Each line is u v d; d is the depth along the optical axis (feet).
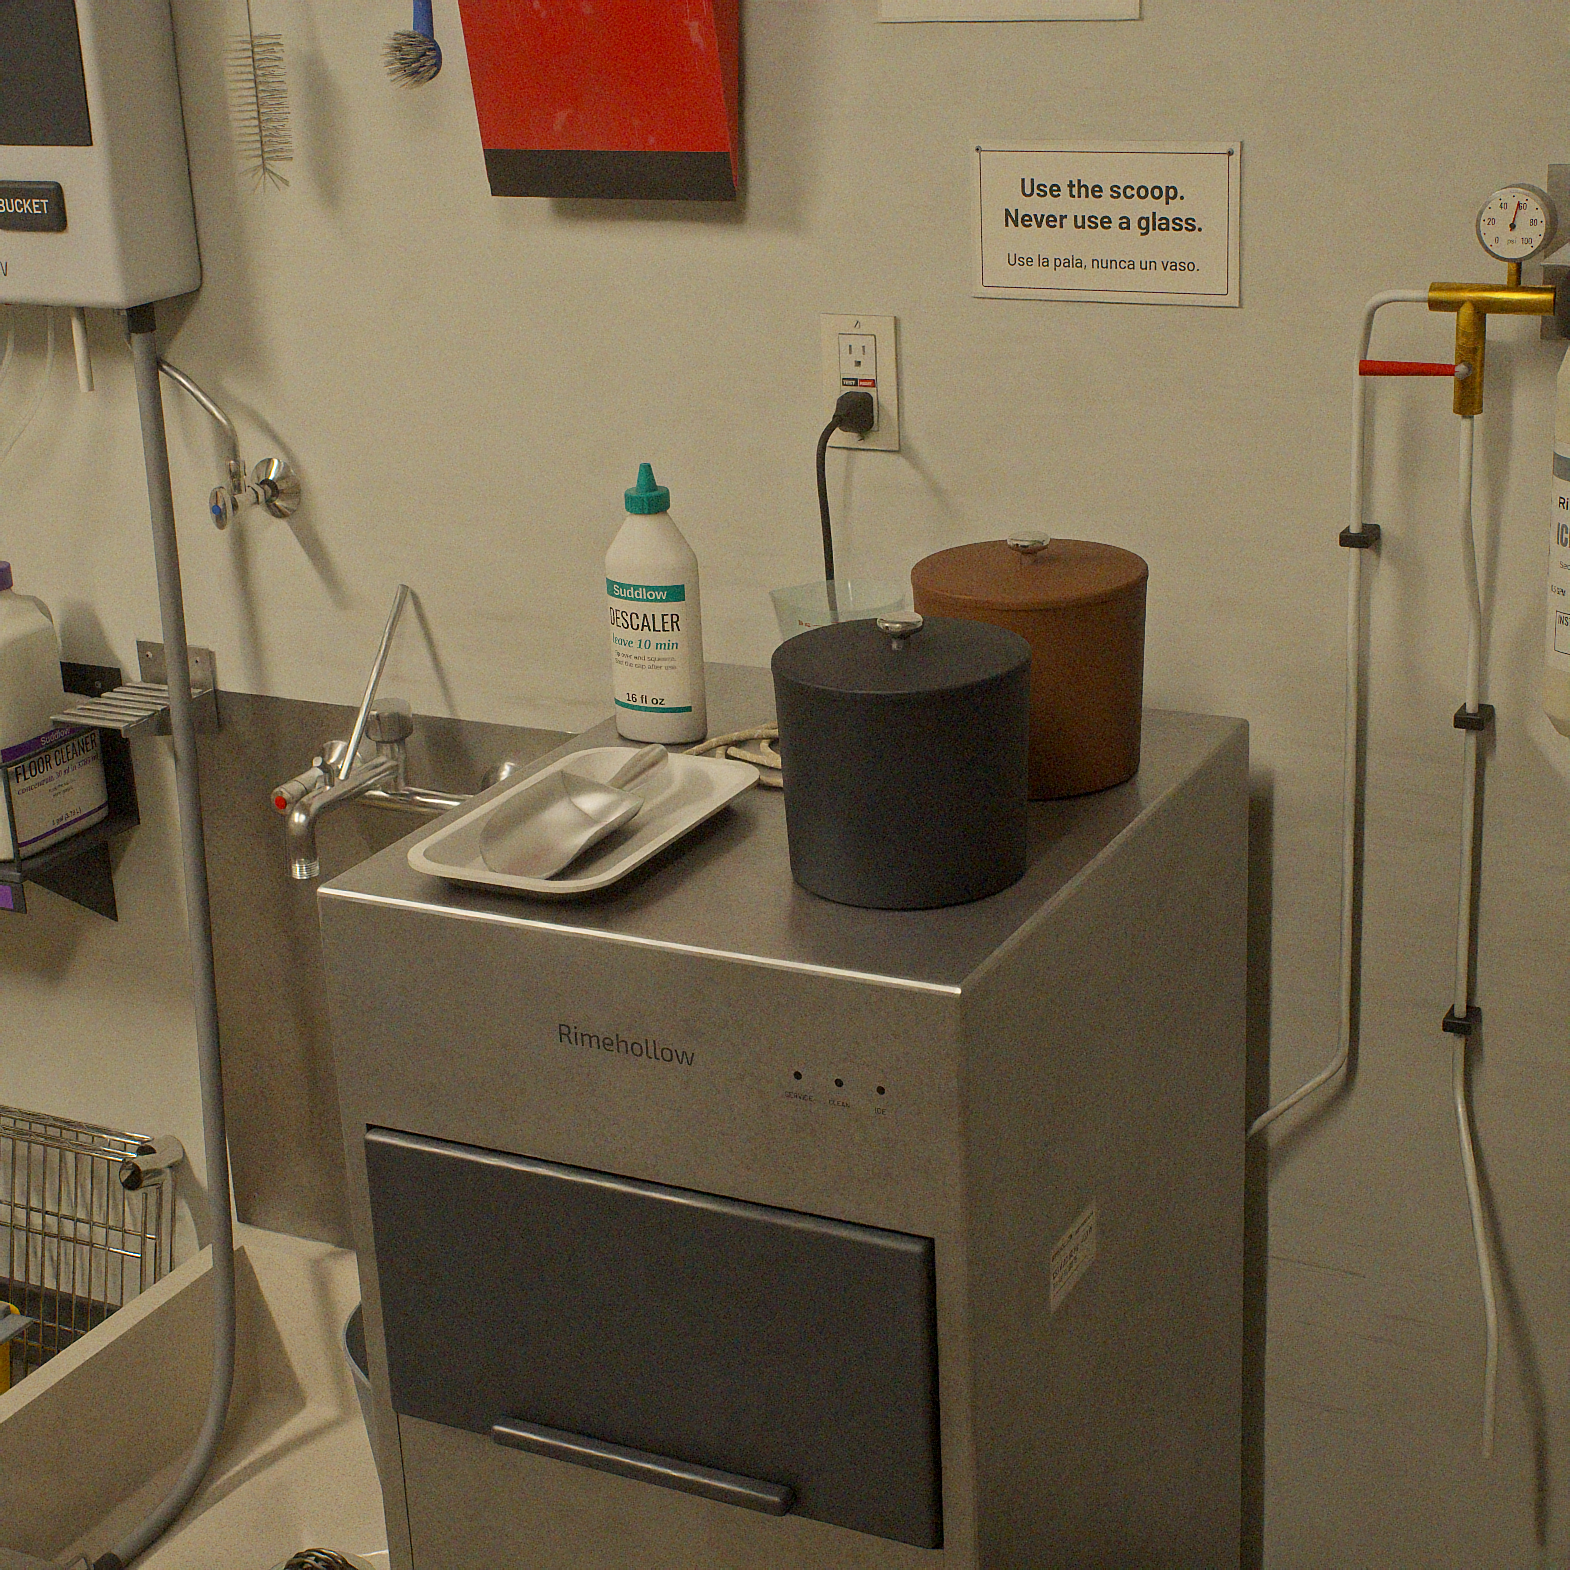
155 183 8.371
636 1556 6.581
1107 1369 6.775
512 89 7.701
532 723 8.608
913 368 7.623
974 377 7.548
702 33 7.354
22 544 9.353
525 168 7.803
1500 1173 7.581
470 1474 6.750
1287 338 7.110
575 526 8.301
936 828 5.999
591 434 8.172
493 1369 6.547
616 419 8.116
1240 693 7.483
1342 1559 8.215
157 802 9.445
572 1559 6.682
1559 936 7.286
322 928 6.407
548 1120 6.275
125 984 9.795
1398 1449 8.007
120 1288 10.316
